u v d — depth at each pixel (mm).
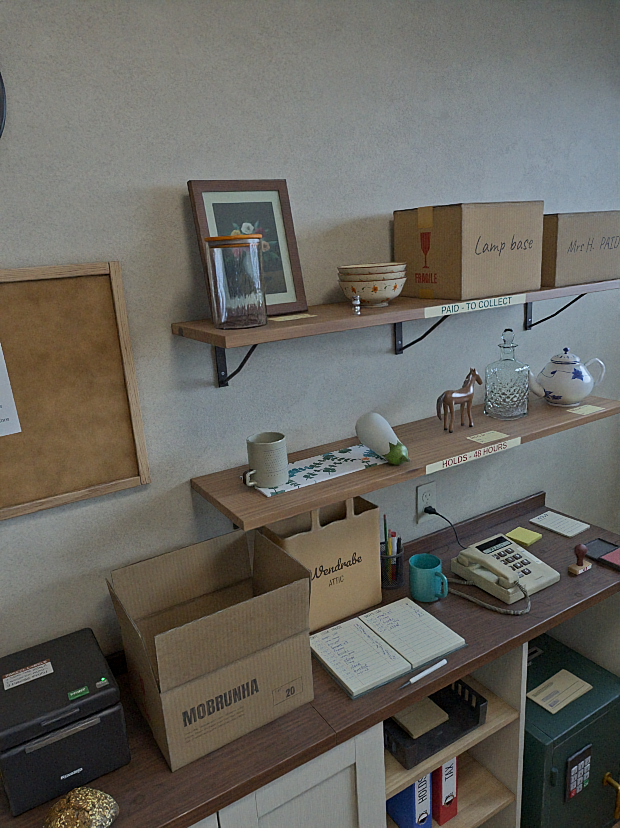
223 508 1202
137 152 1156
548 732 1624
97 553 1277
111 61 1102
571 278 1496
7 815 1022
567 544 1769
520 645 1468
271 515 1155
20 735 986
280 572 1268
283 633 1152
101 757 1070
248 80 1238
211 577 1328
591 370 2026
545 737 1609
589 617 1934
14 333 1096
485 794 1596
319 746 1135
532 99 1645
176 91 1170
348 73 1349
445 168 1541
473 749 1704
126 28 1104
